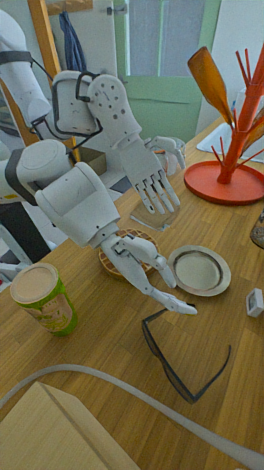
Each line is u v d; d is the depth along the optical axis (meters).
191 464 0.287
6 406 0.344
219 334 0.411
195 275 0.512
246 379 0.355
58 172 0.308
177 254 0.544
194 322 0.431
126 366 0.378
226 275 0.488
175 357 0.385
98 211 0.282
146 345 0.403
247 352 0.385
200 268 0.527
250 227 0.635
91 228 0.275
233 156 0.726
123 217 0.702
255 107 0.613
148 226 0.659
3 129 2.993
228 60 1.505
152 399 0.341
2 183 0.330
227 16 1.374
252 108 0.615
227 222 0.657
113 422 0.323
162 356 0.334
